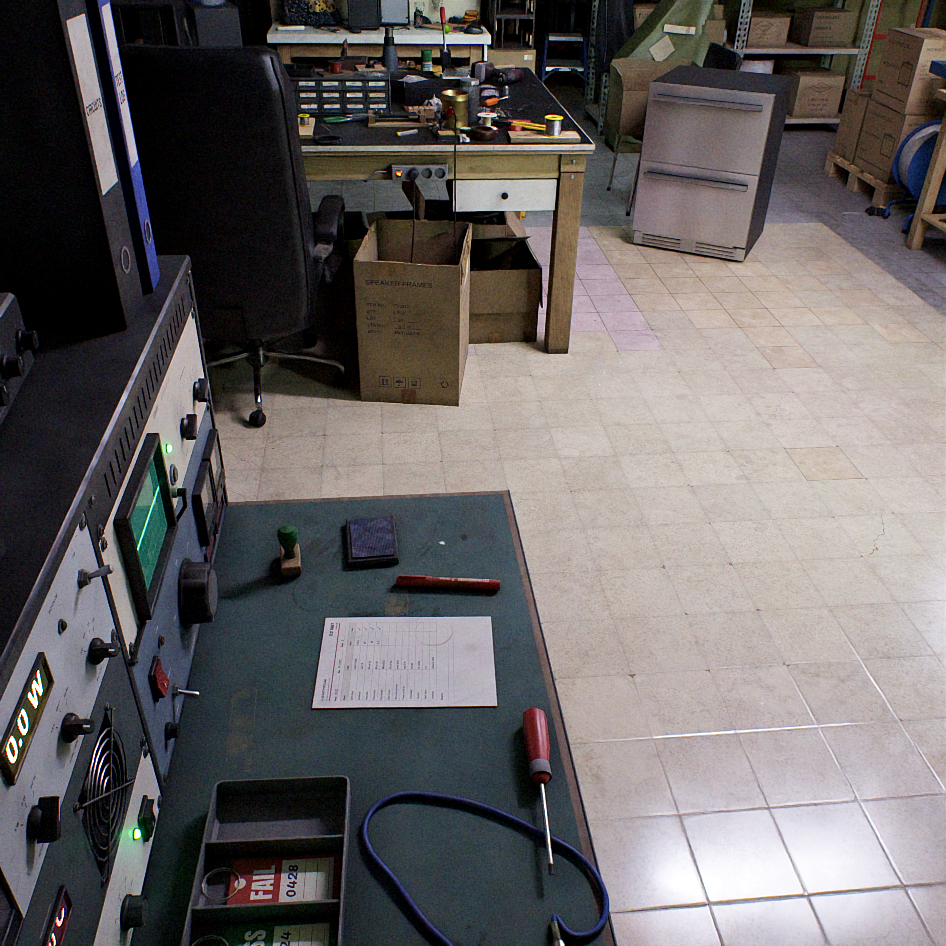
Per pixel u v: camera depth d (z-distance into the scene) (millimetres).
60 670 633
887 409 3381
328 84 3486
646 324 3987
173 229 2805
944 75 4755
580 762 2003
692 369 3628
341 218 3335
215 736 978
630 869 1789
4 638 549
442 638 1108
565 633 2344
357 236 4303
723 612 2423
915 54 5064
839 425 3274
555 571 2553
